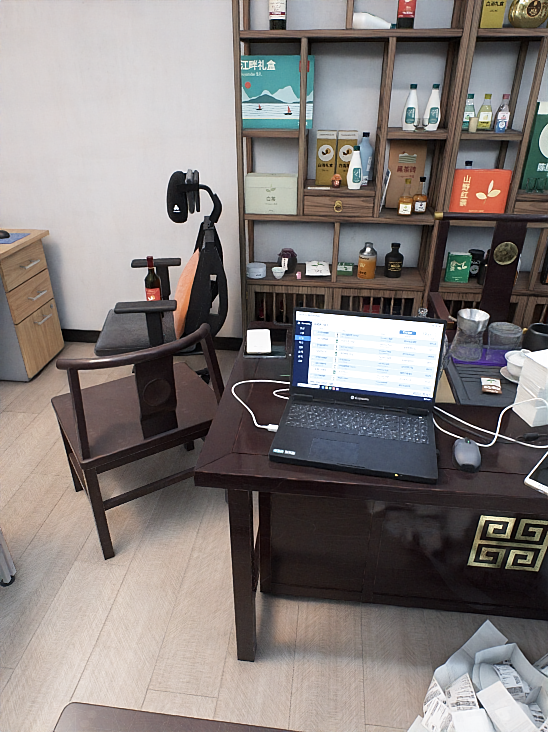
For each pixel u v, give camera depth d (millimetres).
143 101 2557
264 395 1361
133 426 1730
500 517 1374
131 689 1400
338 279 2617
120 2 2363
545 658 1432
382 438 1165
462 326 1481
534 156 2308
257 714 1344
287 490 1092
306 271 2636
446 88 2346
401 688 1402
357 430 1193
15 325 2660
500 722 1258
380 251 2783
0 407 2621
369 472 1076
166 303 2082
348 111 2472
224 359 3077
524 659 1404
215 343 3167
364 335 1224
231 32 2370
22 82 2579
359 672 1441
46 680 1420
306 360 1275
